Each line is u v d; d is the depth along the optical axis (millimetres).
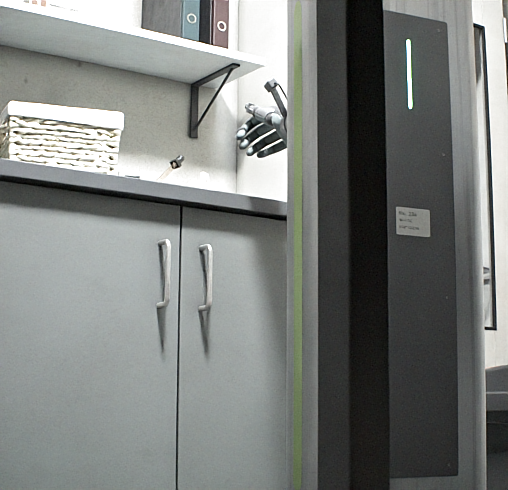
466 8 1274
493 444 2091
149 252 1992
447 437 1163
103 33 2423
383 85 648
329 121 642
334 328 618
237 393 2063
